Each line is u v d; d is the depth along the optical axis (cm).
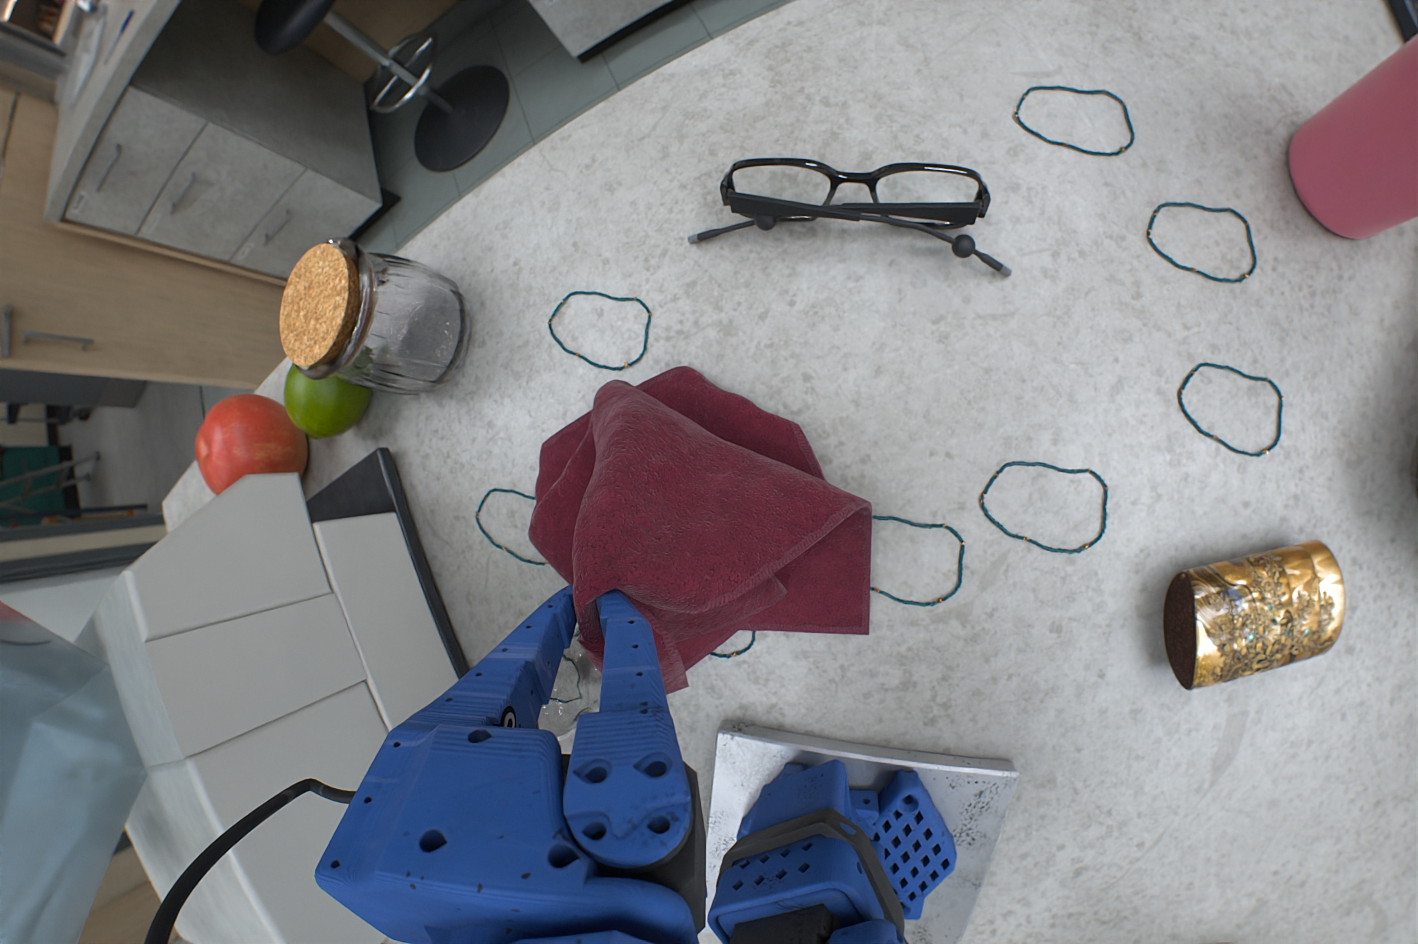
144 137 69.3
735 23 113.3
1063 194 19.7
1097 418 19.9
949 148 20.9
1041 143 19.8
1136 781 19.5
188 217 94.7
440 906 5.4
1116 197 19.0
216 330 115.6
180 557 15.1
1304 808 16.7
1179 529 19.0
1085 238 19.6
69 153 60.4
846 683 23.2
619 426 17.8
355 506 28.9
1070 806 20.4
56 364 70.4
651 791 6.9
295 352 20.3
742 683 24.5
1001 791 20.2
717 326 24.1
